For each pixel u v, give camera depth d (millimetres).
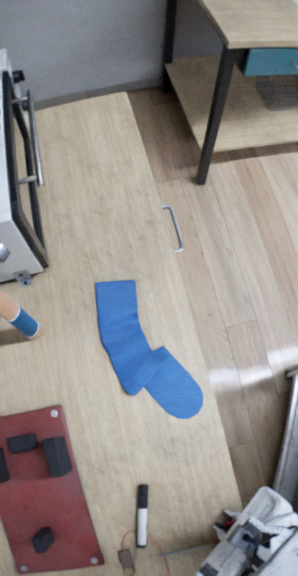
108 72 1903
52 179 935
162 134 1988
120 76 1952
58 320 844
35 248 752
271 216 1874
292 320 1740
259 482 1550
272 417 1625
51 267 875
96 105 1000
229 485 758
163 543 723
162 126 2003
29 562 689
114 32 1646
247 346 1706
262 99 1810
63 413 785
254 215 1872
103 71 1887
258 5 1107
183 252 1814
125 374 810
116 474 762
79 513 725
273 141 1737
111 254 885
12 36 1498
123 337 818
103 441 780
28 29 1490
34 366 817
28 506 725
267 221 1866
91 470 763
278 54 1109
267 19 1083
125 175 940
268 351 1702
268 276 1792
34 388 805
